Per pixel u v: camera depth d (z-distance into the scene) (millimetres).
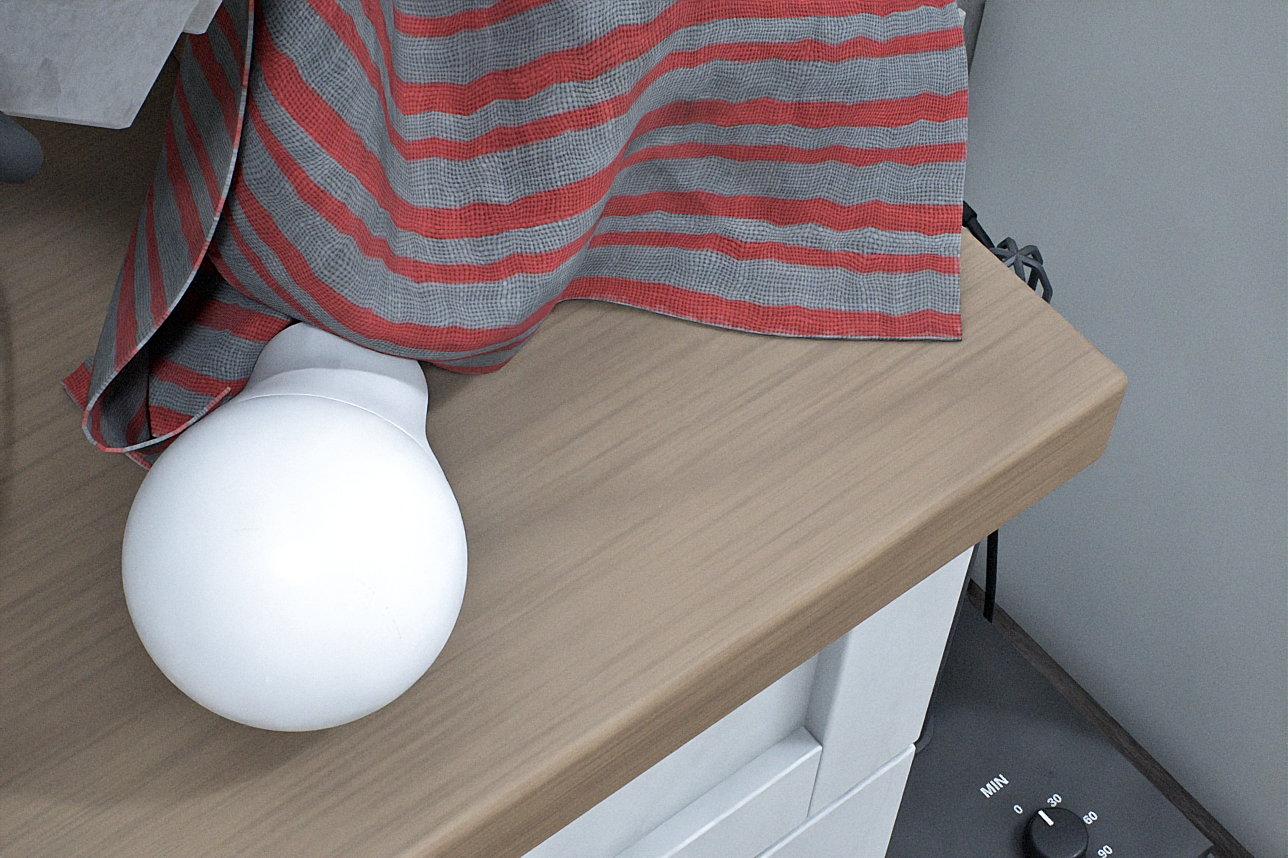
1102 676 1507
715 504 496
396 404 457
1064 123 1263
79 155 536
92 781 451
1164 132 1204
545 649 474
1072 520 1445
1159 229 1245
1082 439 528
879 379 517
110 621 470
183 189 437
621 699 469
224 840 446
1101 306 1317
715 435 506
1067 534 1457
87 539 480
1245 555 1327
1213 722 1435
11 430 493
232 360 480
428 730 462
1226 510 1320
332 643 421
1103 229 1282
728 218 513
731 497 497
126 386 478
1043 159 1292
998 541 1524
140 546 427
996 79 1289
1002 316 530
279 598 416
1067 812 1338
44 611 470
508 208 465
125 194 531
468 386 508
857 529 495
